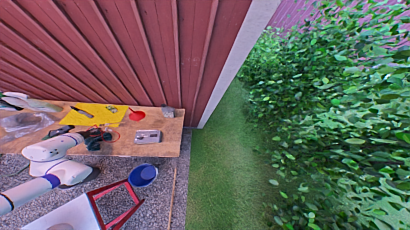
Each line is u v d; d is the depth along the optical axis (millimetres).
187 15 412
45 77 750
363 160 665
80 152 767
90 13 412
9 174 1243
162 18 423
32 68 675
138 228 1134
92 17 423
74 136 577
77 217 668
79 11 407
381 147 700
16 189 376
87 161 1423
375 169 712
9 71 702
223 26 444
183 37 488
